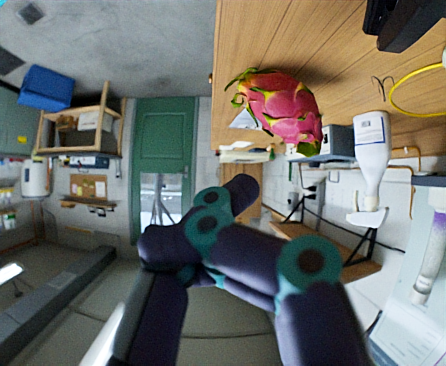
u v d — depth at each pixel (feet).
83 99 6.362
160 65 4.713
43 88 3.418
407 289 0.619
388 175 1.287
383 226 1.292
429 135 0.749
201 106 7.260
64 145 6.792
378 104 0.705
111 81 5.286
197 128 7.214
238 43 0.473
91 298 3.894
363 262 1.346
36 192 5.389
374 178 0.837
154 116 7.154
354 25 0.284
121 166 7.044
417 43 0.210
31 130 4.690
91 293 4.134
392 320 0.620
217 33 0.429
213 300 4.987
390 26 0.175
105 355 1.646
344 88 0.650
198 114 7.254
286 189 3.936
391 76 0.434
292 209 3.281
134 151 7.088
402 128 0.940
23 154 4.367
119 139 6.821
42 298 2.399
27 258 4.316
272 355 2.638
